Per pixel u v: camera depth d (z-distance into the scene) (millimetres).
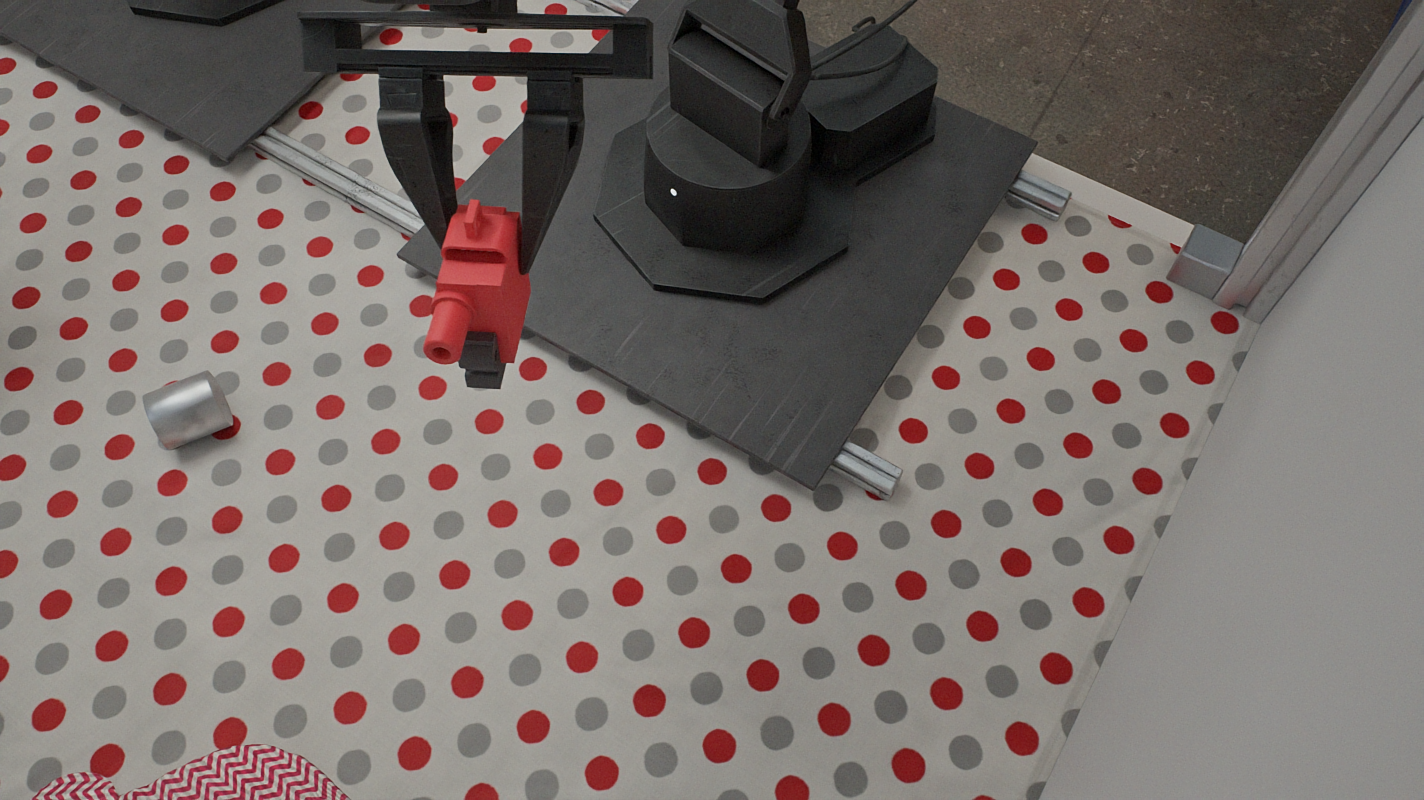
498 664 745
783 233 877
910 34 2045
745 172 813
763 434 800
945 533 791
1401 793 254
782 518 797
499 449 823
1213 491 687
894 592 770
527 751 717
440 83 512
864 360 831
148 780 708
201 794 700
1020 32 2048
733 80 778
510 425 833
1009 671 743
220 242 916
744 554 783
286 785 703
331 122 980
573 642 752
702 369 827
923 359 862
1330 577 383
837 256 874
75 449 823
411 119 480
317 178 930
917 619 761
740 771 711
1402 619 305
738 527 793
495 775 710
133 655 747
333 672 742
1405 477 364
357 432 830
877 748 719
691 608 764
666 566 779
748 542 788
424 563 780
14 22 1003
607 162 912
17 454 821
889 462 797
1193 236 876
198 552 783
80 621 759
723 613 762
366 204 914
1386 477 383
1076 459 820
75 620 759
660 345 837
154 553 783
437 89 507
